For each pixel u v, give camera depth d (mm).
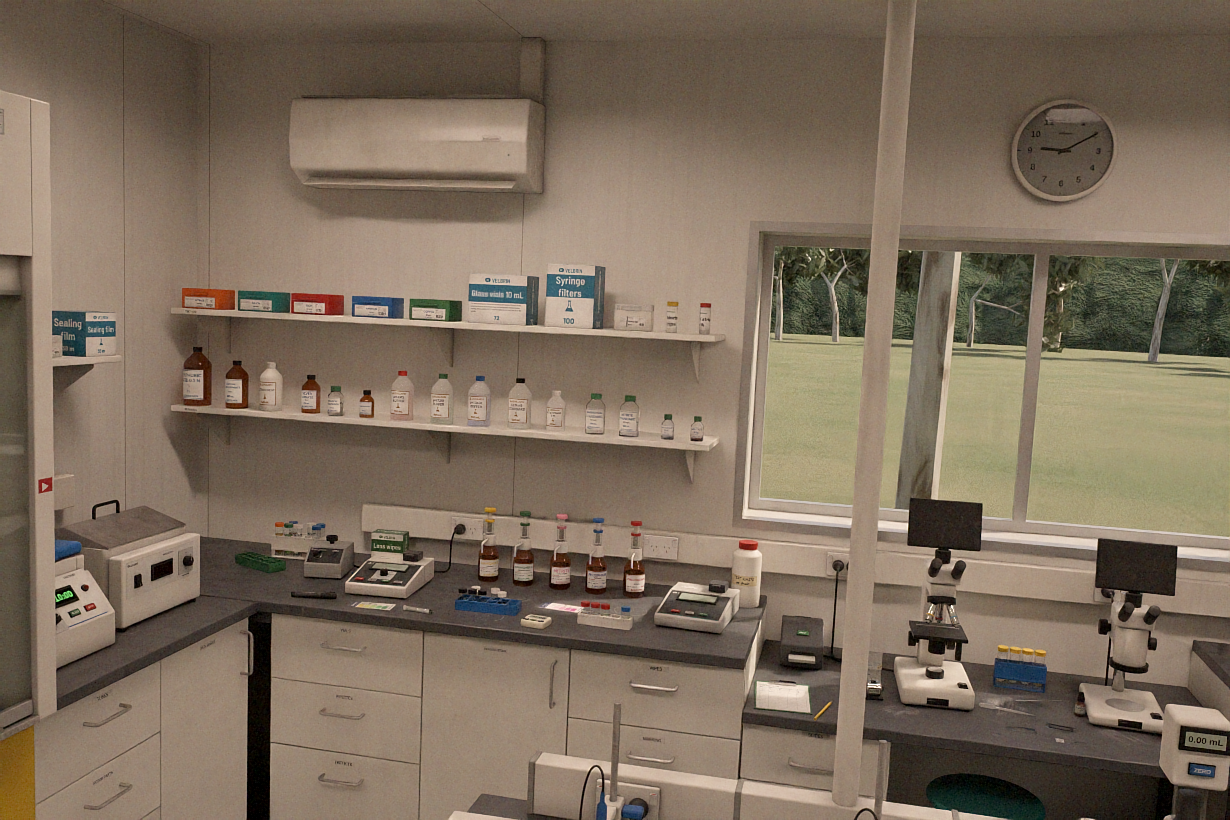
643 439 3411
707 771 3019
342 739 3274
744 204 3484
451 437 3794
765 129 3446
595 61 3550
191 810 3039
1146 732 2930
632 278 3592
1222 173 3160
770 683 3163
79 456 3428
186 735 2991
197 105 3895
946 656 3477
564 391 3683
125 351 3607
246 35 3694
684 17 3206
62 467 3358
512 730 3143
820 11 3076
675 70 3493
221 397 3988
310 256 3851
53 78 3210
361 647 3229
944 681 3082
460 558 3831
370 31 3556
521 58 3544
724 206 3499
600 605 3380
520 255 3672
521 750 3142
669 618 3168
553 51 3578
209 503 4043
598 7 3140
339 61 3754
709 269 3530
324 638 3255
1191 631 3301
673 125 3512
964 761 3496
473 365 3750
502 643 3123
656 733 3043
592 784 1959
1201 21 3002
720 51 3455
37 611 2310
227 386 3735
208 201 3922
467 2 3150
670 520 3642
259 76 3828
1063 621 3384
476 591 3259
